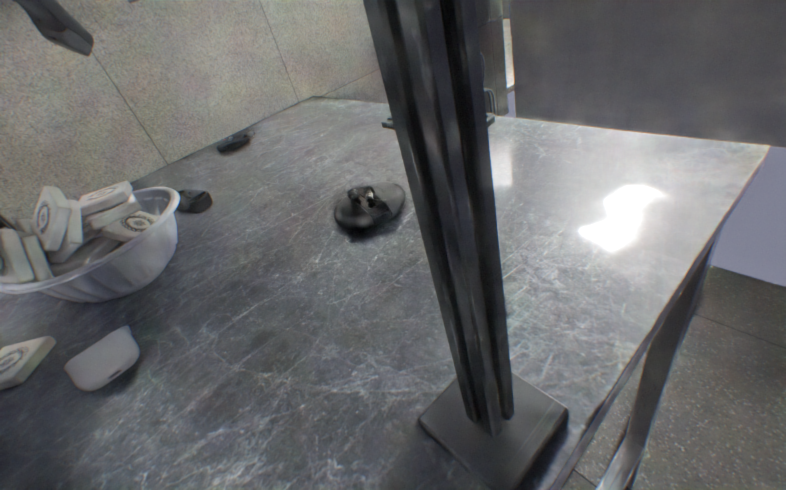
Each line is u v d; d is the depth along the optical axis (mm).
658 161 376
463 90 100
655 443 863
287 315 328
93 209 382
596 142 433
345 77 1770
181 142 1404
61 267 371
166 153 1383
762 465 795
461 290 135
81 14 1128
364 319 303
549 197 372
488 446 195
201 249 458
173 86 1332
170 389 294
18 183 1153
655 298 254
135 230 396
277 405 259
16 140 1122
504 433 199
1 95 1076
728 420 867
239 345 313
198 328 343
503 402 193
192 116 1401
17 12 1049
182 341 334
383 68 99
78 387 303
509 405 196
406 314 297
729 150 362
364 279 342
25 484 259
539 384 227
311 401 255
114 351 315
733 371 945
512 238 337
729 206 305
